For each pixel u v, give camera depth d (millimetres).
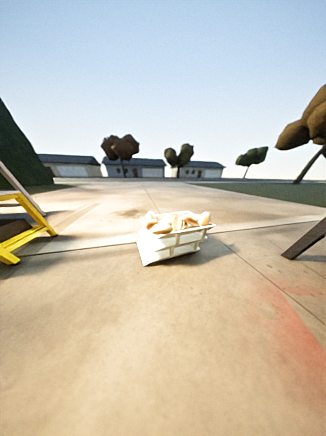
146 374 276
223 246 781
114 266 600
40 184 4858
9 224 633
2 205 1121
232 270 583
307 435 213
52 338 334
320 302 439
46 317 383
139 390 255
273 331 355
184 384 263
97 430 215
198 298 448
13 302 427
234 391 256
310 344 329
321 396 251
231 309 413
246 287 495
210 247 769
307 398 248
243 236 914
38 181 4814
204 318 386
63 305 419
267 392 255
